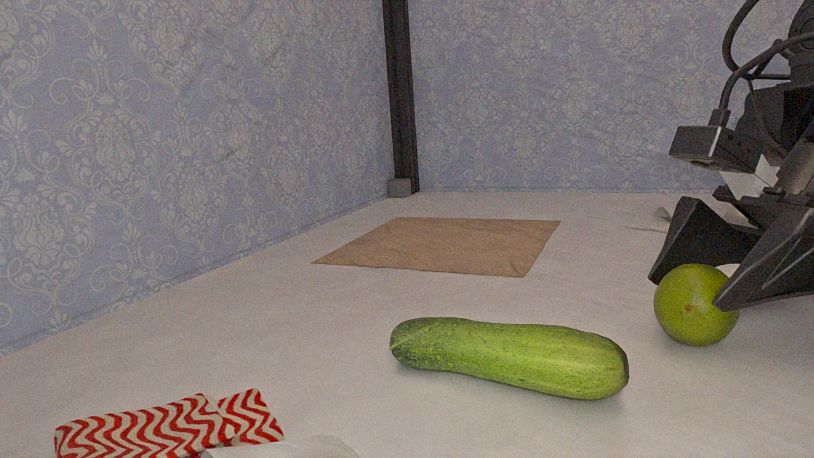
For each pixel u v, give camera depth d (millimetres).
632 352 415
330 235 859
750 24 885
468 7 1070
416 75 1149
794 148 427
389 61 1125
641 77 970
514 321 487
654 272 443
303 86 877
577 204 957
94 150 561
